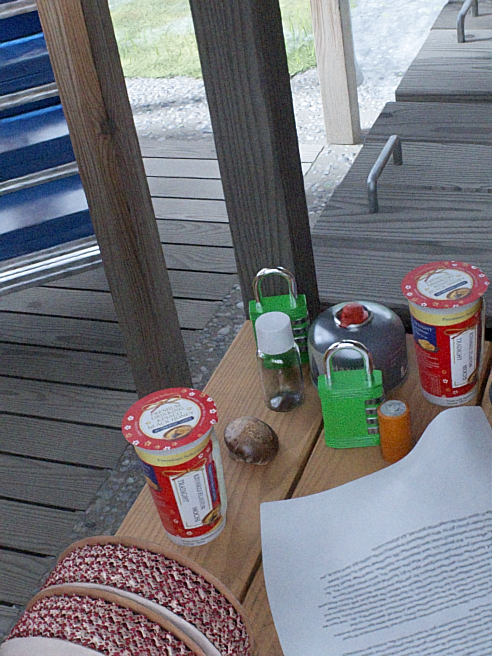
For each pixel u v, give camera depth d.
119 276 2.101
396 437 0.853
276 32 0.929
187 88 3.880
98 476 2.206
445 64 1.605
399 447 0.859
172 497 0.793
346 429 0.884
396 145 1.339
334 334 0.928
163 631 0.607
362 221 1.253
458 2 1.828
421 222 1.232
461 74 1.566
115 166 1.946
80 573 0.633
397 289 1.126
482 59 1.609
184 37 4.341
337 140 3.310
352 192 1.314
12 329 2.713
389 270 1.159
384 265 1.168
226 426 0.940
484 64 1.586
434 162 1.349
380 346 0.917
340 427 0.883
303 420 0.932
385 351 0.919
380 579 0.767
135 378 2.254
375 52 3.914
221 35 0.903
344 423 0.880
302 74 3.835
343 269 1.173
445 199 1.268
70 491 2.180
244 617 0.654
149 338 2.171
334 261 1.189
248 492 0.868
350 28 3.166
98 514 2.117
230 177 0.985
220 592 0.646
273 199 0.983
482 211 1.233
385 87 3.637
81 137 1.934
